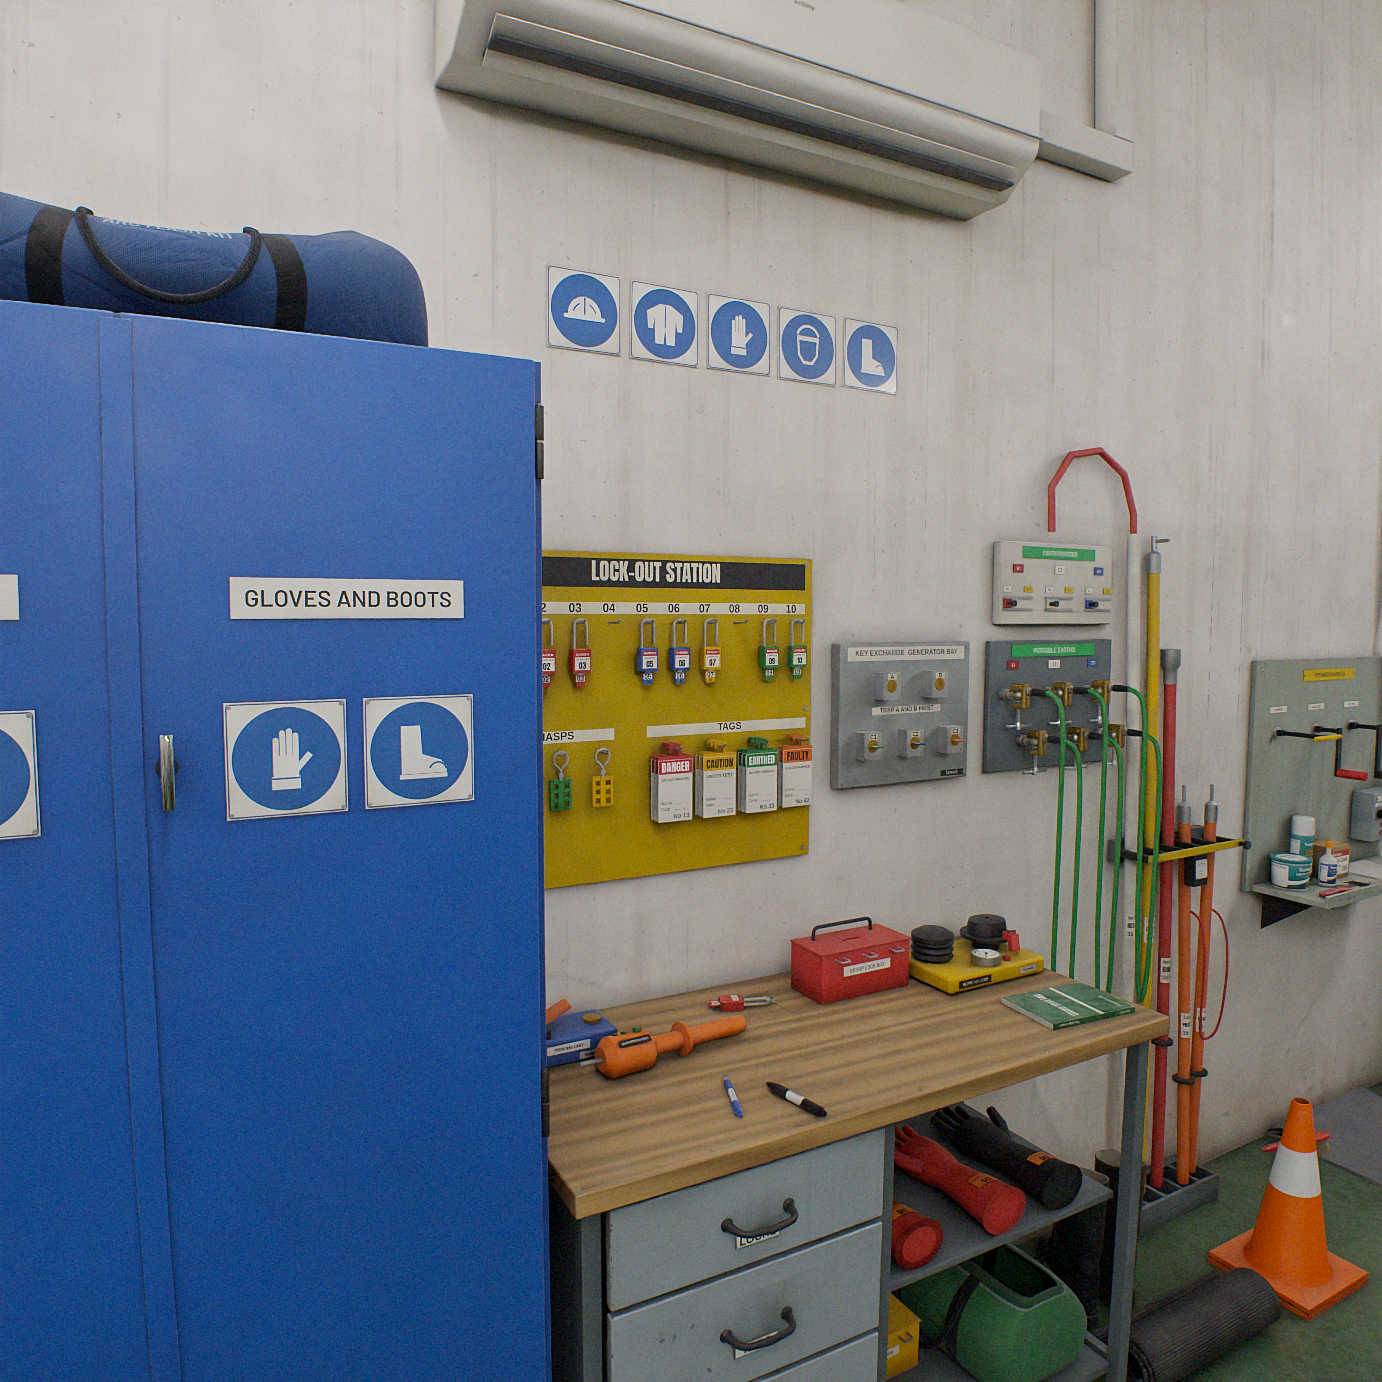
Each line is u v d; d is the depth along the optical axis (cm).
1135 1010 194.7
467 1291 125.6
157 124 149.9
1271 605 295.1
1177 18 259.6
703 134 187.3
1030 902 253.2
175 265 106.3
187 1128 108.6
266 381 107.6
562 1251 144.6
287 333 108.2
